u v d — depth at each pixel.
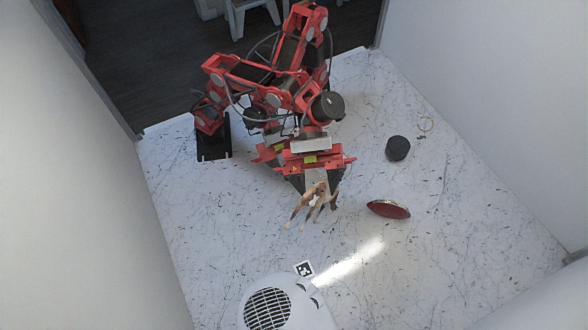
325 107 0.742
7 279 0.339
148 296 0.720
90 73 1.016
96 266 0.543
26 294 0.356
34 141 0.523
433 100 1.349
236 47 2.626
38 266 0.397
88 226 0.580
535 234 1.099
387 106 1.373
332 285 1.033
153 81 2.466
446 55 1.193
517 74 0.980
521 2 0.888
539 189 1.070
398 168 1.230
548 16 0.843
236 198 1.184
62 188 0.547
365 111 1.362
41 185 0.486
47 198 0.486
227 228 1.130
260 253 1.086
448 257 1.068
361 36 2.659
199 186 1.210
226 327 0.981
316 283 1.037
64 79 0.809
